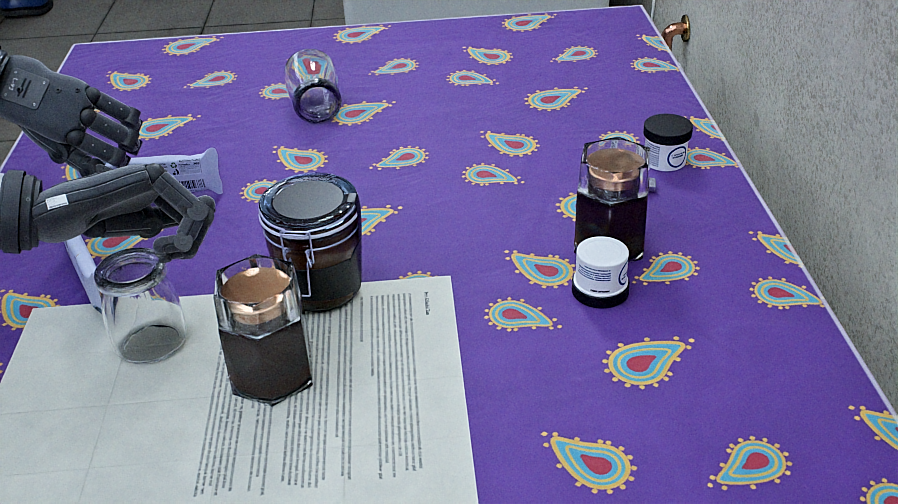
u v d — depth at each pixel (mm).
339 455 795
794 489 748
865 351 1102
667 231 1034
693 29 1687
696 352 878
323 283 915
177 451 805
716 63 1572
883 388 1064
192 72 1405
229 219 1087
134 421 836
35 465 799
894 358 1034
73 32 3608
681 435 798
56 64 3381
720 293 946
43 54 3455
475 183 1128
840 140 1129
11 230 737
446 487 763
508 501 750
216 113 1297
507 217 1068
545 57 1398
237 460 795
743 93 1452
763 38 1353
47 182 1169
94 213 767
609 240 940
